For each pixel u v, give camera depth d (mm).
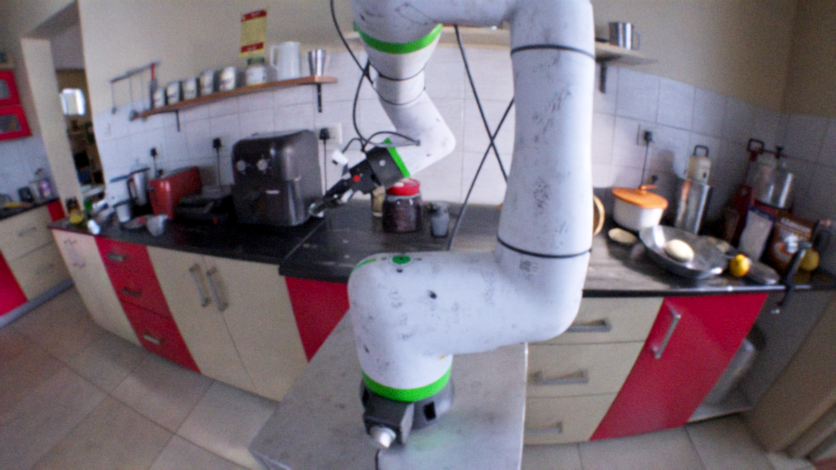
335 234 992
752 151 902
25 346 1133
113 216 1082
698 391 841
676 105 986
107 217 972
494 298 359
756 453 768
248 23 1072
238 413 1175
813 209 732
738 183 1043
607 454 992
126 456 797
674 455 895
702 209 933
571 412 918
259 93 1196
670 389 843
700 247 836
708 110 958
